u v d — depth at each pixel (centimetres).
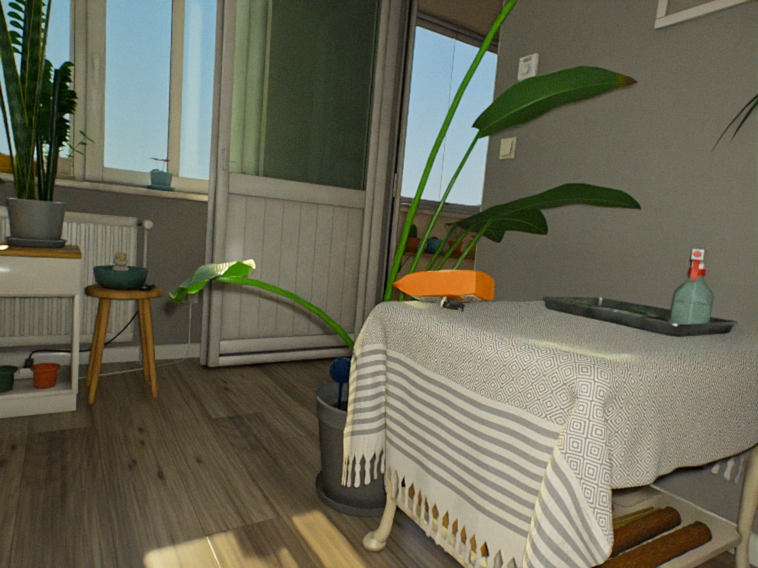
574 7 182.7
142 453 162.5
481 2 371.2
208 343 255.4
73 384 185.9
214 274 67.4
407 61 297.4
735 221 138.4
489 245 216.1
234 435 181.3
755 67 135.4
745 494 118.1
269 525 129.9
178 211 262.6
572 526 70.0
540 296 192.8
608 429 73.7
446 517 108.7
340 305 293.2
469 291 104.0
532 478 78.4
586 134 177.3
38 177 188.8
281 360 275.7
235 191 249.5
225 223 248.7
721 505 140.4
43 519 125.4
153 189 246.2
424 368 100.4
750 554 133.5
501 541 83.5
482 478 86.5
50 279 176.2
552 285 188.2
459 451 91.9
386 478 111.6
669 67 154.0
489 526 85.0
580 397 70.3
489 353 85.1
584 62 178.7
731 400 89.9
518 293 202.0
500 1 380.3
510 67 207.9
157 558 114.5
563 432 70.4
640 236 160.3
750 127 136.0
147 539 120.7
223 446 171.9
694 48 148.2
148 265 258.6
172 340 269.8
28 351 236.7
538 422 77.1
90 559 112.6
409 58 295.7
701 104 146.2
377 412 116.9
